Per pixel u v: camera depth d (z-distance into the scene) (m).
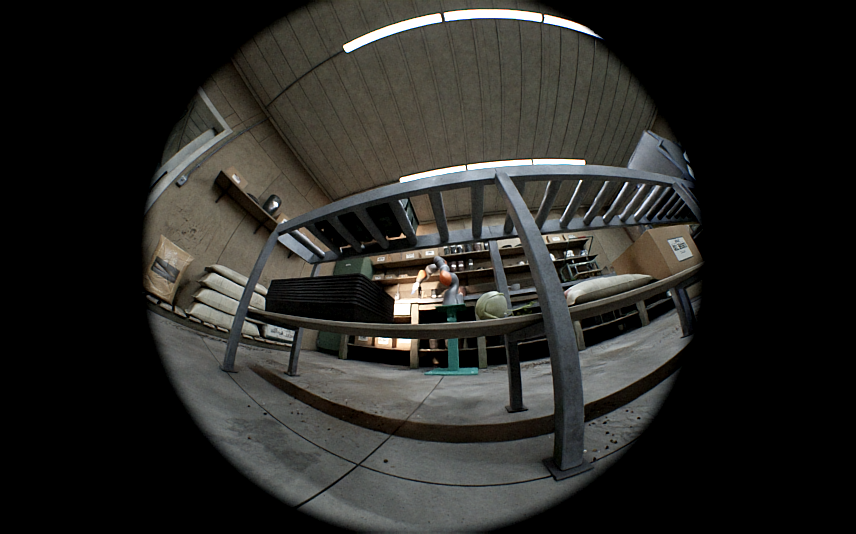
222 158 0.969
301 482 0.075
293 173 2.155
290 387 0.459
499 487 0.097
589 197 2.708
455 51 1.085
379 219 0.749
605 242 2.344
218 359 0.366
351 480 0.113
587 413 0.209
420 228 3.768
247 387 0.295
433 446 0.242
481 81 1.381
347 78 1.327
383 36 0.897
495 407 0.445
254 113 1.202
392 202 0.601
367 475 0.133
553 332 0.217
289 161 2.040
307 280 0.505
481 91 1.500
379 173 2.730
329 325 0.370
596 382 0.363
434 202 0.600
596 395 0.273
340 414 0.359
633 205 0.460
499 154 2.316
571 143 1.842
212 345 0.480
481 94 1.536
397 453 0.211
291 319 0.408
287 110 1.501
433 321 2.614
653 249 0.259
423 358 2.235
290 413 0.269
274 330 1.371
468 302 1.895
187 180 0.611
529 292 1.744
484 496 0.085
